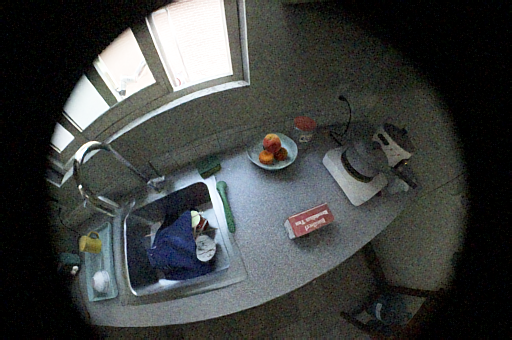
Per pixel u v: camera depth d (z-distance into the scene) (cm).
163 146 43.7
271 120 52.6
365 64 33.7
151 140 38.7
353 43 25.1
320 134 61.7
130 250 41.2
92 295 27.3
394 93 44.0
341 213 44.1
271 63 31.2
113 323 24.6
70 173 25.7
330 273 110.5
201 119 41.8
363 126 67.6
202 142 49.3
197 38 204.7
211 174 51.7
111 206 21.8
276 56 29.2
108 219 44.3
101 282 28.7
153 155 44.5
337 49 28.0
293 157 49.8
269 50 26.9
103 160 32.1
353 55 30.0
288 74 36.2
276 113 51.8
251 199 47.2
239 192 48.5
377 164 34.0
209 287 34.9
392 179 50.2
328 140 59.9
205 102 36.7
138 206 46.7
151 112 33.2
